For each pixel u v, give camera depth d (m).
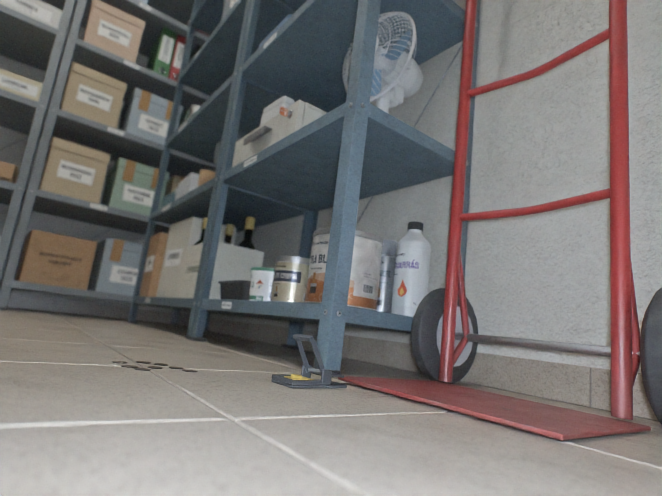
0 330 0.861
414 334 0.824
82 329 1.179
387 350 1.157
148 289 1.869
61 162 1.975
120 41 2.178
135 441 0.257
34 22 1.924
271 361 0.899
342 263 0.777
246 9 1.534
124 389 0.412
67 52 1.994
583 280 0.804
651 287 0.716
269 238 1.889
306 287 0.909
